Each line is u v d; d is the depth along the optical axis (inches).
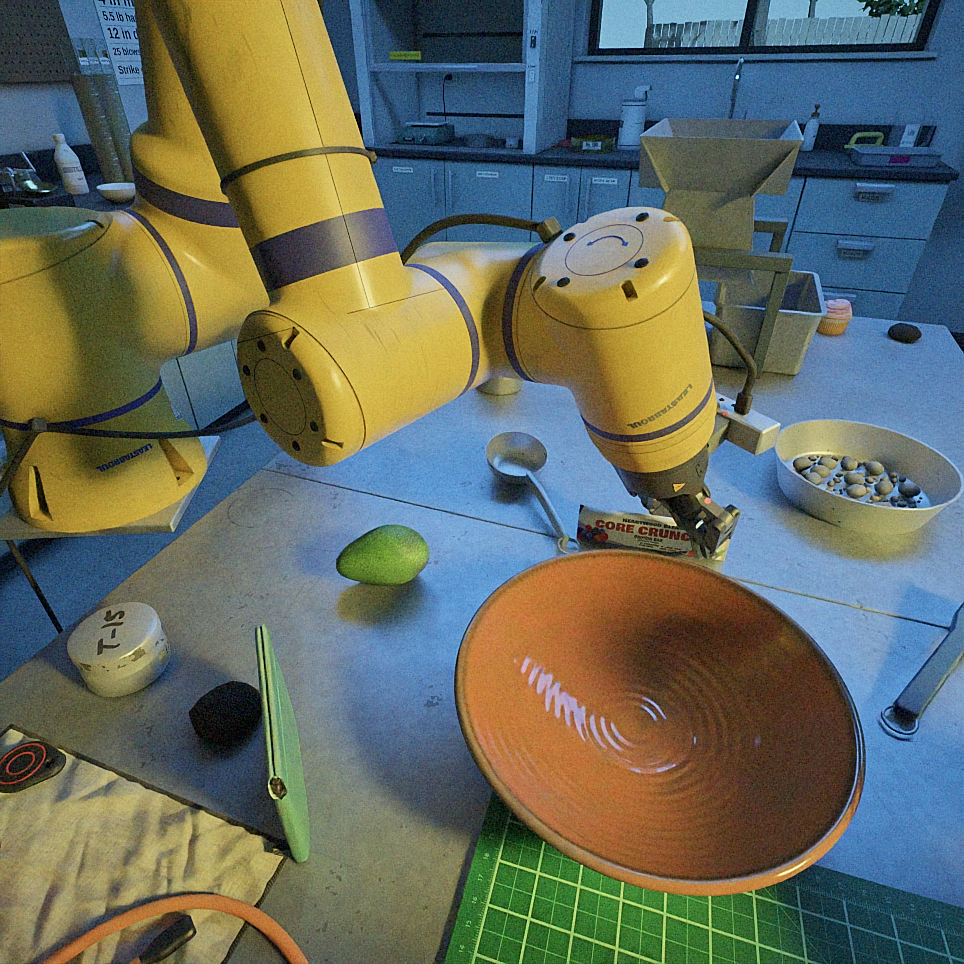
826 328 44.11
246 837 15.99
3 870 15.42
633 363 15.10
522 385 37.30
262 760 17.75
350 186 13.65
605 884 14.94
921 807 16.62
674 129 41.90
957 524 26.48
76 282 21.99
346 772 17.44
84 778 17.33
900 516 24.92
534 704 17.91
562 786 15.65
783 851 13.36
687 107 120.06
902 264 100.69
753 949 13.88
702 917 14.38
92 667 18.54
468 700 16.34
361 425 14.09
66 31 87.09
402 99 128.41
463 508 27.55
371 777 17.31
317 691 19.65
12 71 81.84
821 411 34.84
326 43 13.37
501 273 16.72
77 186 80.44
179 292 24.90
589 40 124.05
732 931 14.15
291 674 20.20
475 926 14.24
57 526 25.37
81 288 22.18
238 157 13.08
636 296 13.82
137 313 23.93
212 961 13.84
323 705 19.23
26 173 70.09
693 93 118.57
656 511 24.29
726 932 14.14
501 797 14.10
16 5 80.89
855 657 20.69
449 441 32.34
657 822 15.04
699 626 19.72
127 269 23.52
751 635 18.87
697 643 19.49
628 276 13.91
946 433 32.76
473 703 16.42
